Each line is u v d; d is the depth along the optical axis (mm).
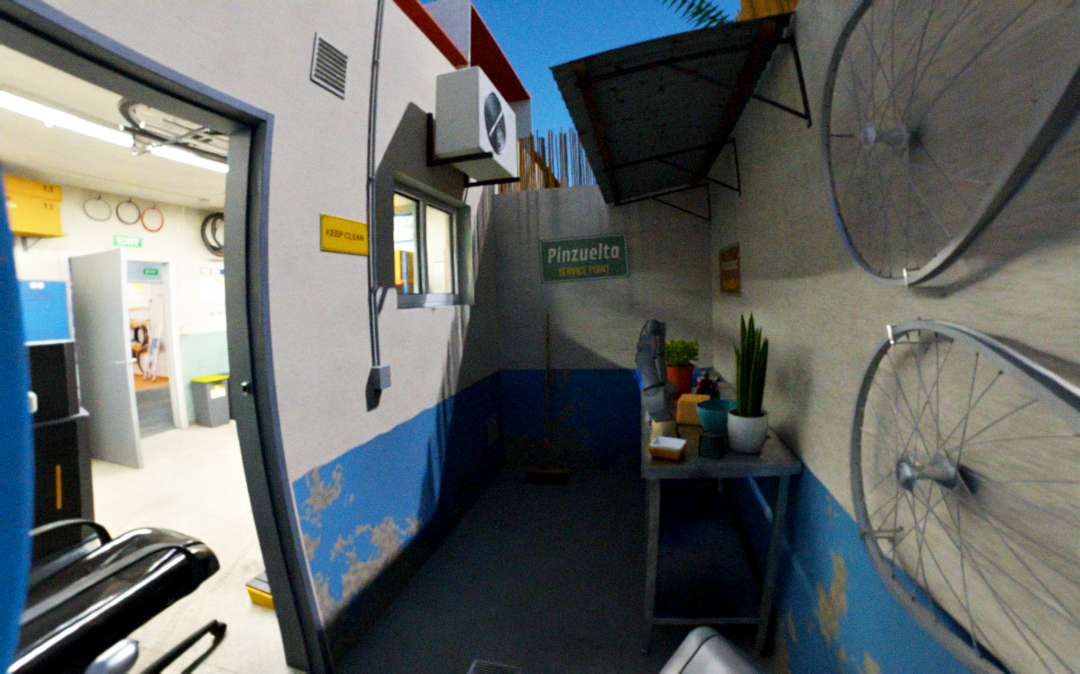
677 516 2132
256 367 1216
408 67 2075
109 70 781
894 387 722
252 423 1234
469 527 2485
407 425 2040
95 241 3352
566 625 1585
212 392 4315
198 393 4283
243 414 1244
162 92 879
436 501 2272
